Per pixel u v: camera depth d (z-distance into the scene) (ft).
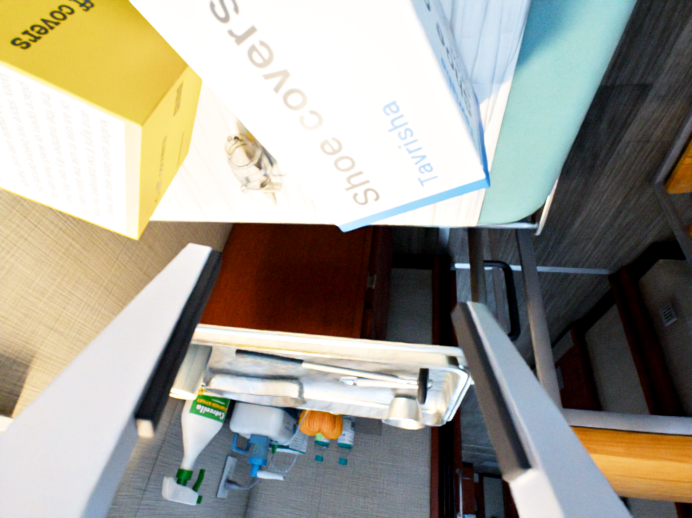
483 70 0.884
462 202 1.257
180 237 2.845
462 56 0.866
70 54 0.690
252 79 0.664
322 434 2.974
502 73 0.883
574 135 1.027
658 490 2.176
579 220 4.753
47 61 0.660
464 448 20.484
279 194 1.375
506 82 0.899
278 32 0.588
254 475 2.825
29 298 1.718
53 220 1.821
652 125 3.552
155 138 0.810
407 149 0.738
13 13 0.672
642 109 3.440
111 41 0.750
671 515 4.218
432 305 5.388
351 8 0.543
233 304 3.098
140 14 0.825
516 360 0.202
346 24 0.562
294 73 0.642
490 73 0.888
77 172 0.836
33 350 1.745
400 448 4.358
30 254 1.715
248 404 3.078
